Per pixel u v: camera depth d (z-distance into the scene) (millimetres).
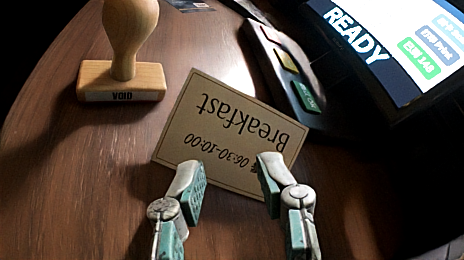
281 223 67
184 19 231
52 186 74
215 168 119
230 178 122
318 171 182
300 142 131
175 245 52
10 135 70
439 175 248
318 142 211
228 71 204
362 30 195
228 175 122
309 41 494
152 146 117
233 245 105
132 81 116
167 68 163
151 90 122
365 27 192
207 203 114
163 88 126
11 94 733
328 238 139
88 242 70
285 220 63
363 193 202
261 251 110
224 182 122
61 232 65
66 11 1032
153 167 110
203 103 113
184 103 110
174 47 186
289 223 53
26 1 692
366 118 369
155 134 123
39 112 88
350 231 156
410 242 204
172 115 110
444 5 115
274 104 209
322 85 257
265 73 218
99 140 102
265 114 122
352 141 221
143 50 162
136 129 118
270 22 365
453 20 108
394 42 162
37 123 84
